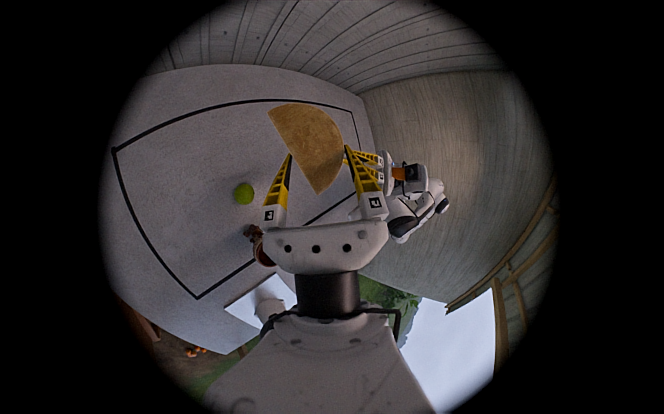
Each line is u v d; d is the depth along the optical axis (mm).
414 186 225
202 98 120
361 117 788
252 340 834
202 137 180
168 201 131
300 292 63
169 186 129
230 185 297
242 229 347
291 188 476
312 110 108
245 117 268
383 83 624
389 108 786
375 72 472
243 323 311
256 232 303
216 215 271
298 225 526
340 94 575
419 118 654
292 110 104
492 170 322
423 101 525
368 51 255
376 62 350
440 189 363
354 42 194
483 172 406
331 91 516
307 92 410
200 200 223
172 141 102
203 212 234
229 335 236
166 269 108
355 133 747
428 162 818
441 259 1053
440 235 992
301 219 534
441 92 355
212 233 262
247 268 362
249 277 367
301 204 524
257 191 374
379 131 1009
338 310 53
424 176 202
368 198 97
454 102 328
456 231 812
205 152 205
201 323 155
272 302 406
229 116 224
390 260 1770
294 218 507
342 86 707
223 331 221
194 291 179
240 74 168
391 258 1736
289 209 484
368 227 80
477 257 611
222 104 185
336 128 122
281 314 57
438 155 709
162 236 113
